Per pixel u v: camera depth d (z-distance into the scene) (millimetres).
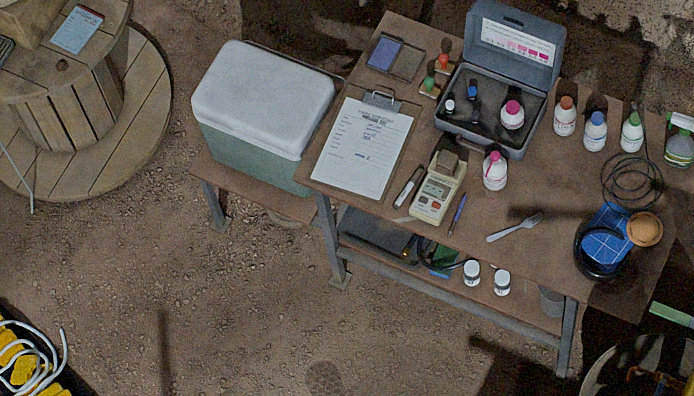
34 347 4487
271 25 4940
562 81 4049
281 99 4065
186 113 4908
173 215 4725
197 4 5069
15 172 4767
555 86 4042
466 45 3986
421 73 4071
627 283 3755
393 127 3984
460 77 4018
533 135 3952
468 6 4748
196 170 4348
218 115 4050
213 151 4298
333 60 4860
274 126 4024
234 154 4239
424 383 4434
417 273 4315
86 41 4215
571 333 4068
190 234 4691
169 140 4860
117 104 4822
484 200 3879
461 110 3968
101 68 4612
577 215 3852
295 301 4572
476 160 3937
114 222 4717
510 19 3845
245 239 4679
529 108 3966
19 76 4177
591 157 3933
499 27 3958
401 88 4049
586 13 4543
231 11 5025
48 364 4443
